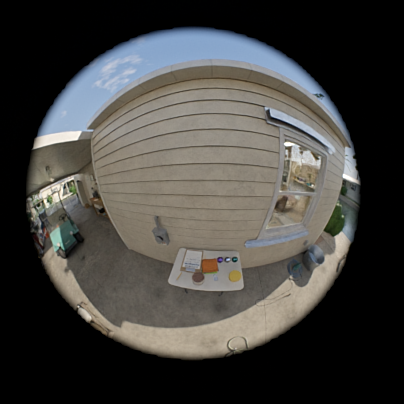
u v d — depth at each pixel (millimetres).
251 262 1080
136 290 792
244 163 604
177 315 514
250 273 1043
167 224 975
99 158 819
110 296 474
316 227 600
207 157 644
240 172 641
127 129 633
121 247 1613
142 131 632
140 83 319
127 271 1093
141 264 1321
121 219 1176
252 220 773
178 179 748
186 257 917
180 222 931
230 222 830
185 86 420
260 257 1006
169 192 810
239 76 275
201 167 685
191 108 510
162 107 524
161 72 271
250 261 1060
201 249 1057
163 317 451
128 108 535
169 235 1056
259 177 619
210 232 918
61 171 1020
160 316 458
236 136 544
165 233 990
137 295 709
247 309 456
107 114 536
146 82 331
